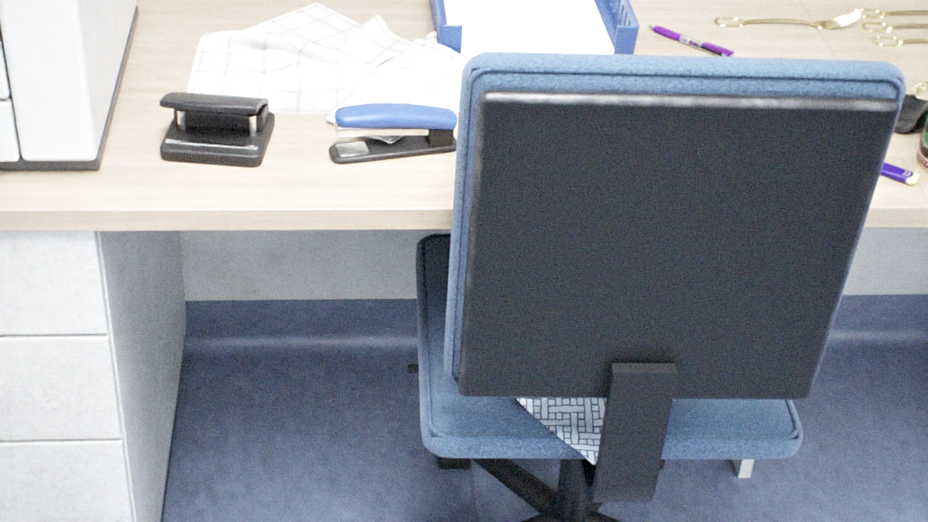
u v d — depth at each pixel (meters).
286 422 2.283
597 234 1.359
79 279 1.497
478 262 1.376
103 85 1.516
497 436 1.617
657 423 1.508
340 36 1.785
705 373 1.494
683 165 1.307
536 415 1.639
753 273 1.401
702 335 1.456
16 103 1.421
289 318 2.412
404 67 1.681
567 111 1.261
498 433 1.623
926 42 1.860
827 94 1.292
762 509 2.172
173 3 1.845
